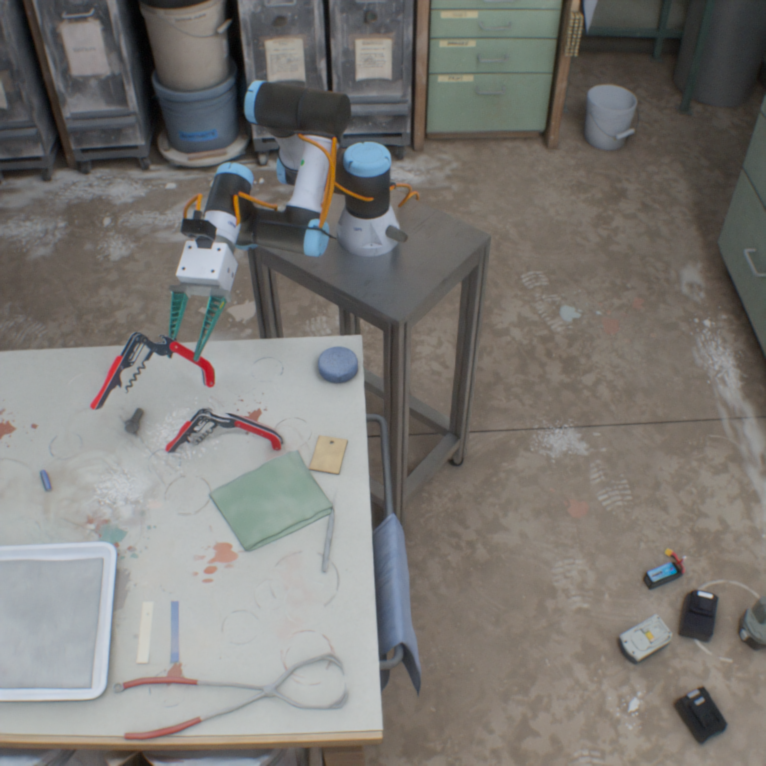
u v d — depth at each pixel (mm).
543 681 2025
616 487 2379
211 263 1340
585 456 2445
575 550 2254
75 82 2965
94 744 1166
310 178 1455
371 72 3029
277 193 3185
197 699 1213
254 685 1229
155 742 1169
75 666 1224
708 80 3558
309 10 2830
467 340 2033
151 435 1513
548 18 2978
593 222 3096
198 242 1345
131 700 1208
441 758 1906
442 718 1967
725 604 2148
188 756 1455
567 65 3094
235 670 1243
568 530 2293
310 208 1453
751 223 2572
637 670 2039
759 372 2650
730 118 3570
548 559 2237
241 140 3287
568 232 3058
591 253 2989
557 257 2973
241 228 1464
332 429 1526
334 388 1584
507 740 1933
